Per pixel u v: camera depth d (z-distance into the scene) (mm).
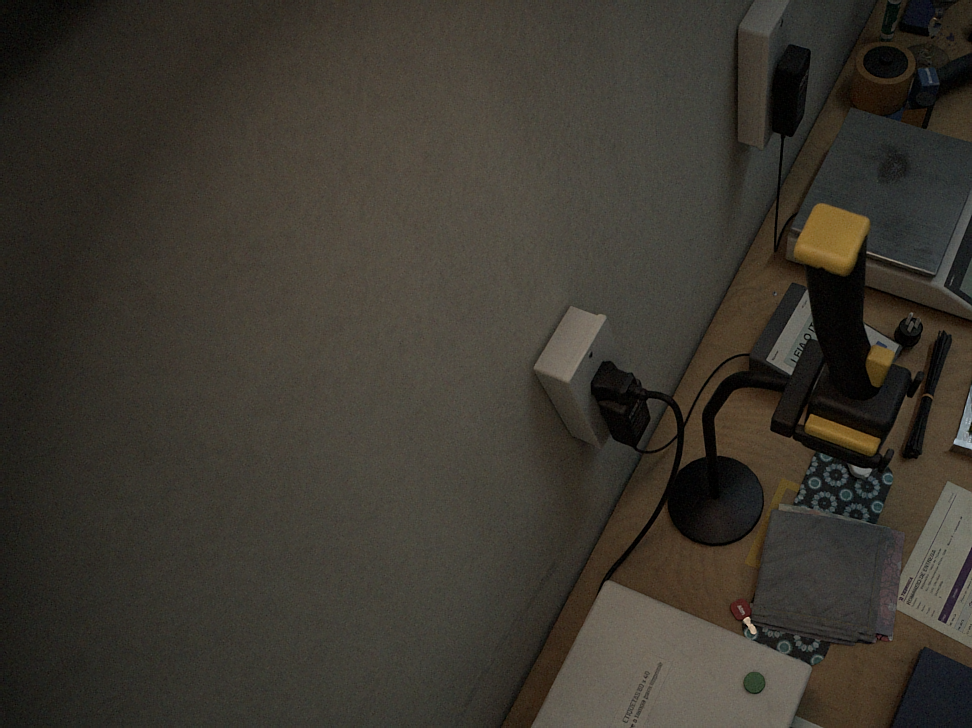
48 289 184
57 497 207
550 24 337
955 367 800
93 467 214
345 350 294
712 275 773
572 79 373
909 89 943
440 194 311
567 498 616
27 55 162
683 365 806
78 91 174
